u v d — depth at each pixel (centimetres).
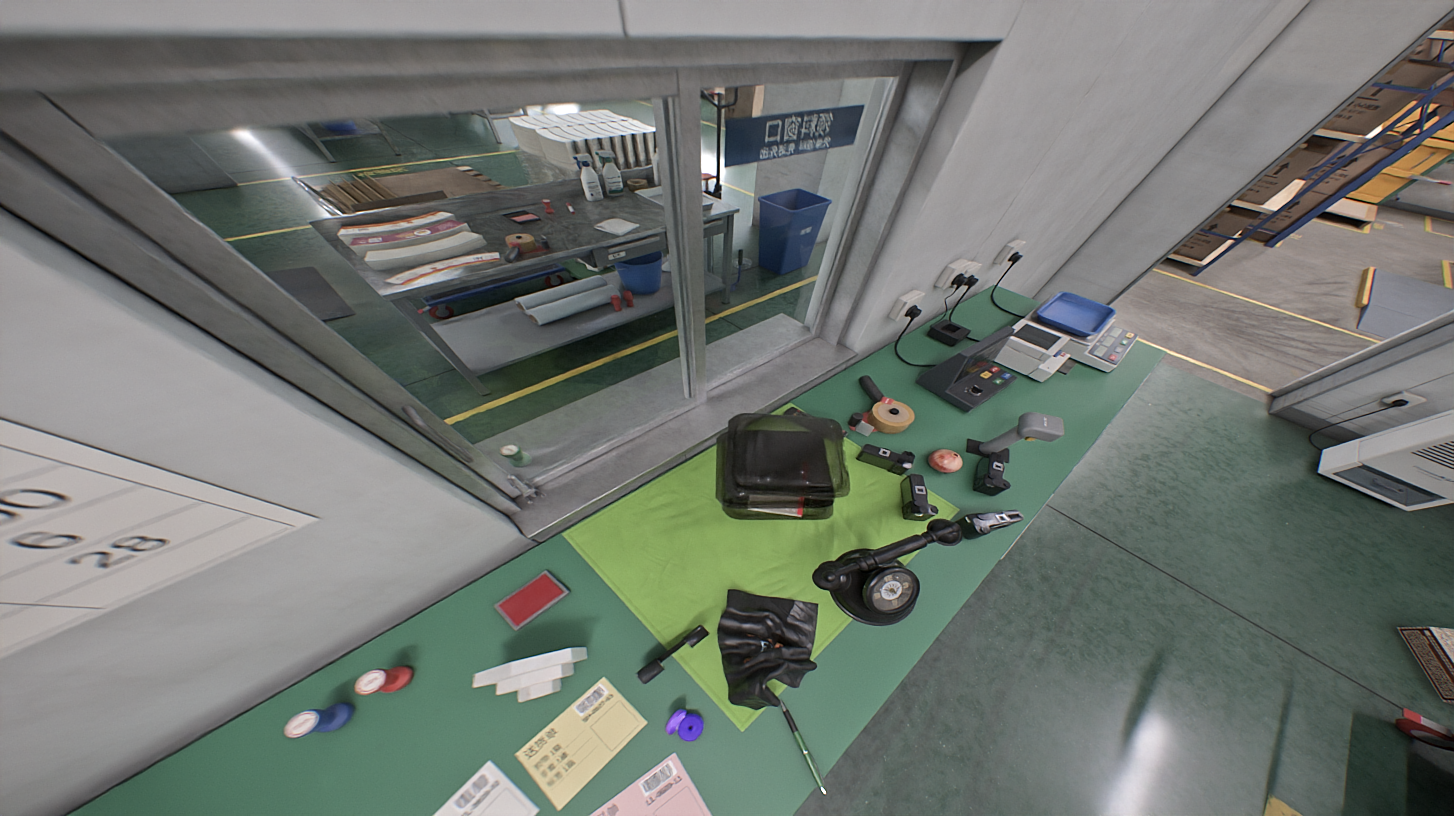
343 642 67.8
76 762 50.5
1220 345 299.7
